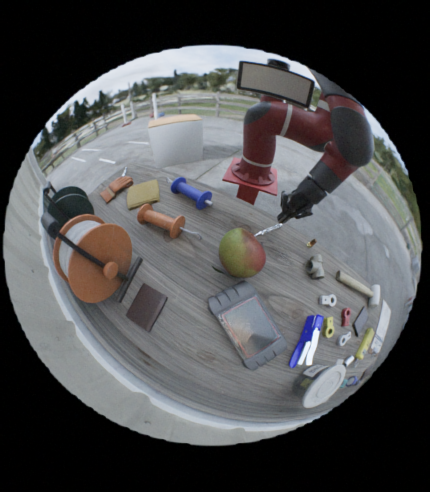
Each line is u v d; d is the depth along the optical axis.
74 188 0.317
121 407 0.060
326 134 0.218
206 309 0.337
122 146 2.699
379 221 1.965
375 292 0.292
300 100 0.204
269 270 0.391
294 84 0.149
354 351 0.225
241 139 2.788
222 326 0.286
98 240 0.221
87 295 0.211
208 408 0.136
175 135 1.565
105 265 0.239
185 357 0.272
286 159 2.446
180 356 0.272
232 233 0.299
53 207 0.226
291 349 0.279
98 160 2.411
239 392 0.219
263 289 0.365
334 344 0.265
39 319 0.078
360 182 2.901
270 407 0.162
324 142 0.246
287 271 0.391
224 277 0.378
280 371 0.247
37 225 0.292
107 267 0.237
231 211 0.486
